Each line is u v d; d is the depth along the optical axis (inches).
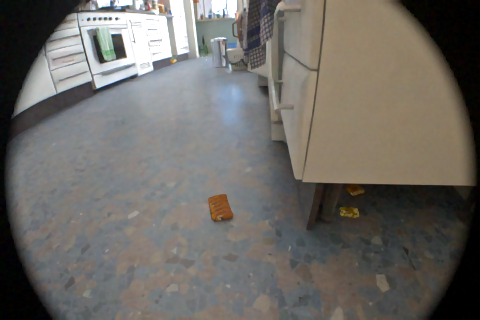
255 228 20.13
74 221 21.51
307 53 11.45
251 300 14.57
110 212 22.64
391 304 13.34
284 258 17.32
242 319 13.50
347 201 22.66
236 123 43.40
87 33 69.86
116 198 24.66
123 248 18.60
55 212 22.73
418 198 22.29
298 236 19.13
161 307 14.23
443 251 16.19
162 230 20.34
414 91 11.41
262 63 21.82
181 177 27.82
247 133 38.93
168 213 22.28
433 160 13.91
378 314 12.92
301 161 15.26
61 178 28.92
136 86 86.56
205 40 242.50
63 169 31.12
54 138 43.05
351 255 17.11
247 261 17.25
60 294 14.49
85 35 69.06
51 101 60.91
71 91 69.08
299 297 14.55
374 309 13.25
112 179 28.10
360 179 15.60
